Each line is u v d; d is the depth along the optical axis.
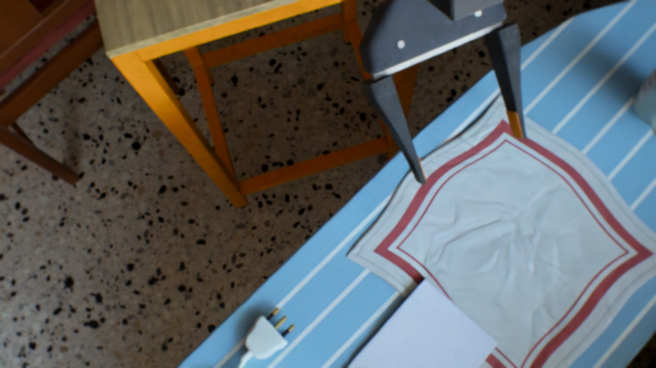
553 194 0.691
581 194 0.690
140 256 1.571
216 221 1.588
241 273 1.547
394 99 0.472
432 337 0.648
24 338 1.525
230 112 1.672
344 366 0.651
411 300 0.660
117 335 1.517
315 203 1.590
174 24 0.753
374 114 1.651
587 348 0.644
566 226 0.680
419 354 0.644
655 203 0.684
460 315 0.652
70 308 1.541
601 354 0.642
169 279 1.551
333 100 1.668
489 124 0.718
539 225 0.682
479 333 0.646
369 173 1.606
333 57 1.704
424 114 1.645
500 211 0.689
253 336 0.649
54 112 1.697
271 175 1.473
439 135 0.718
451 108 0.727
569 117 0.717
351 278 0.676
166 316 1.525
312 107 1.665
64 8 1.142
